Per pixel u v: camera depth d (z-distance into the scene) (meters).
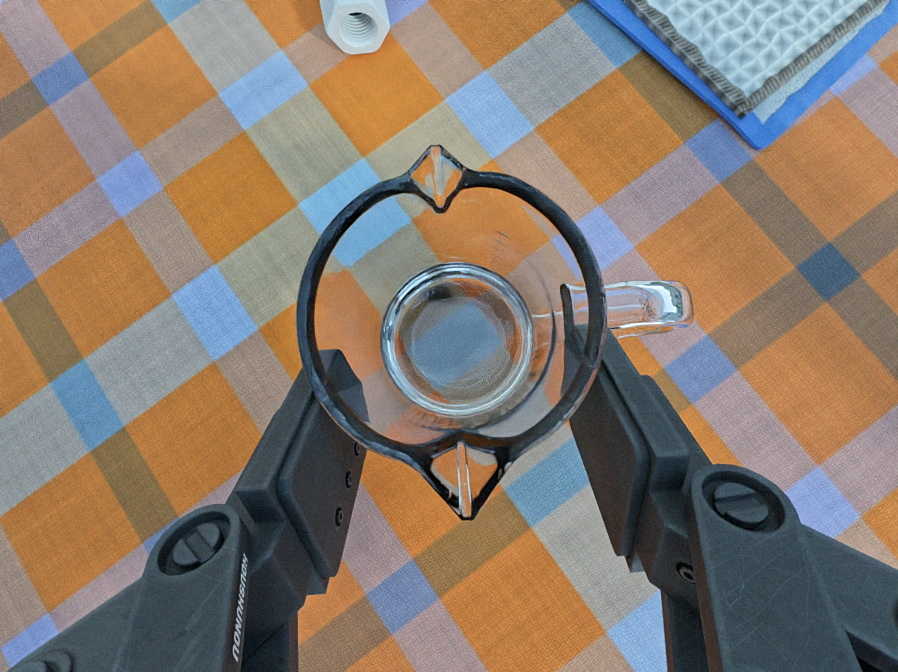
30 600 0.140
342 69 0.158
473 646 0.131
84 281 0.152
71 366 0.149
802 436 0.134
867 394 0.135
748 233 0.143
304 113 0.156
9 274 0.154
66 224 0.156
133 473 0.143
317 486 0.073
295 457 0.066
